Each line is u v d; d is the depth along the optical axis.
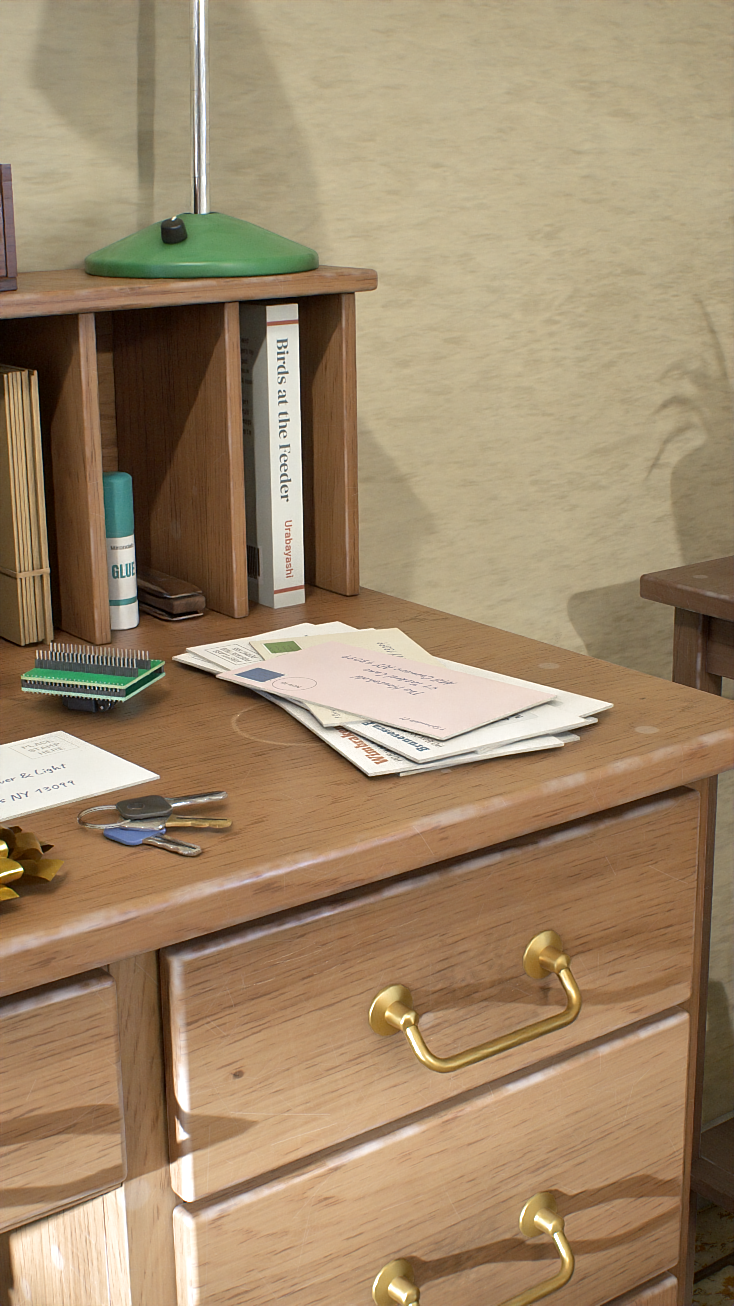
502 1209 0.917
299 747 0.901
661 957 0.950
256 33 1.234
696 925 0.990
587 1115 0.942
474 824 0.820
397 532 1.405
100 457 1.060
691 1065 1.014
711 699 0.968
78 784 0.849
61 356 1.058
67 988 0.730
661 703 0.963
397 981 0.837
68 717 0.953
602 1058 0.939
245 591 1.144
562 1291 0.961
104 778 0.856
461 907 0.852
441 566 1.440
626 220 1.481
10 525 1.066
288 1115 0.814
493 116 1.374
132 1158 0.787
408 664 1.003
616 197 1.469
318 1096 0.823
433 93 1.335
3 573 1.086
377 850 0.788
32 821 0.807
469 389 1.418
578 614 1.545
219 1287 0.811
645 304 1.515
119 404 1.216
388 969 0.832
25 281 1.080
